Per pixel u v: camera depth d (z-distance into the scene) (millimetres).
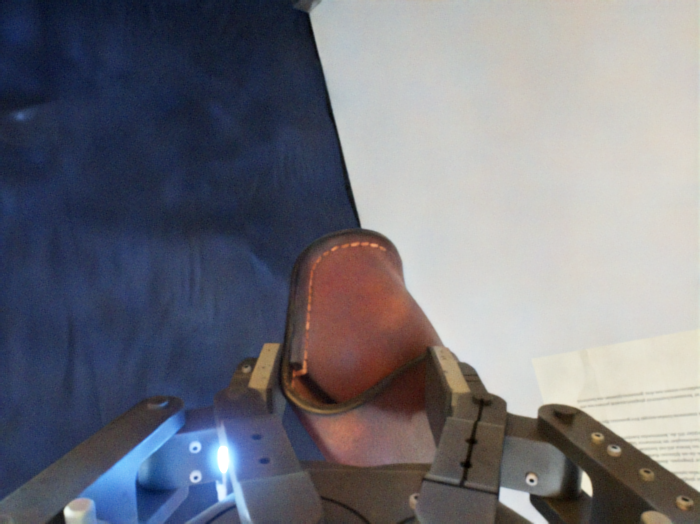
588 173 481
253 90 629
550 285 509
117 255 469
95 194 477
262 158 609
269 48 659
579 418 137
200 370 496
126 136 509
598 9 469
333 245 207
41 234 435
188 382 486
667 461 448
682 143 430
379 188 649
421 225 609
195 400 485
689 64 424
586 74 478
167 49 562
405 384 179
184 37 579
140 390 457
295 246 599
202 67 587
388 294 209
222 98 595
